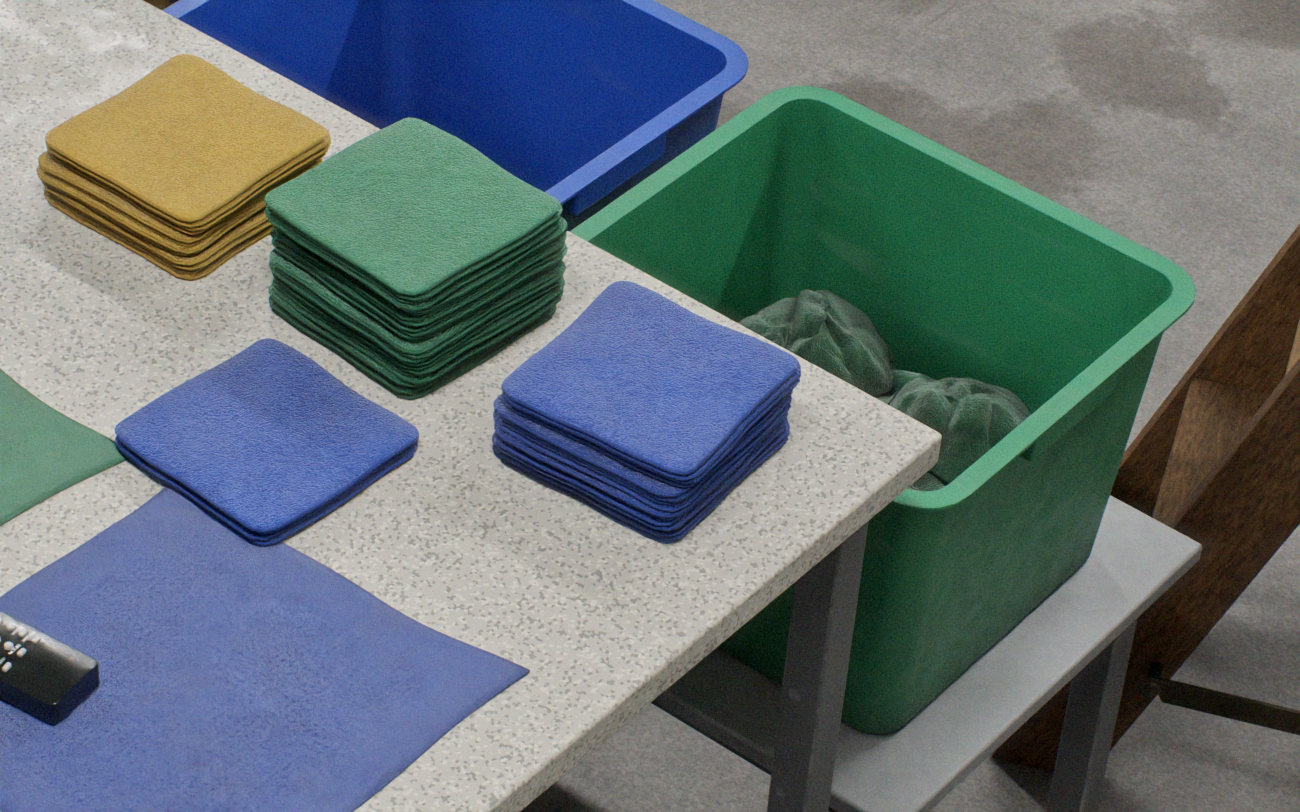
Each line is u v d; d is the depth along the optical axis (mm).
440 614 2515
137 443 2596
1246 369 3711
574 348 2630
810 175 3277
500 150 3514
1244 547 3436
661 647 2505
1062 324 3171
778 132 3238
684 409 2588
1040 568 3145
